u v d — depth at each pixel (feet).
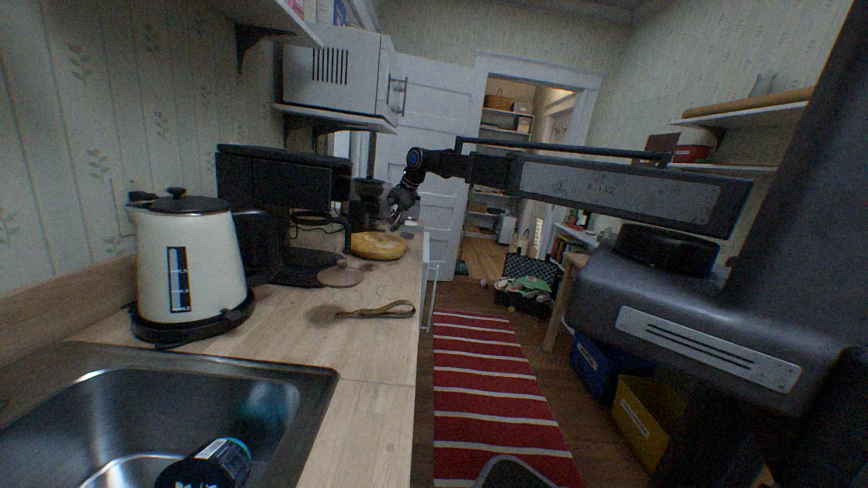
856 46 0.797
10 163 1.259
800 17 4.173
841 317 0.859
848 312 0.849
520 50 8.093
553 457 4.229
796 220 0.886
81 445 1.254
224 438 1.324
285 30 2.527
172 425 1.404
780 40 4.392
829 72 0.894
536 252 10.519
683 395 5.169
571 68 8.148
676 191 1.451
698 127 5.261
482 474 3.087
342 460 1.072
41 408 1.113
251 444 1.440
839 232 0.839
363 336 1.797
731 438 1.904
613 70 8.280
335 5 3.090
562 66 8.121
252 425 1.417
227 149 1.955
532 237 13.914
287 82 3.181
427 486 3.636
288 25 2.404
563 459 4.221
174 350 1.469
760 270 0.955
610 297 1.199
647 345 1.144
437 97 8.044
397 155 8.289
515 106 14.545
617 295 1.183
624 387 4.799
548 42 8.049
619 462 4.309
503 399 5.165
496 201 16.876
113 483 1.287
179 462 1.139
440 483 3.678
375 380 1.469
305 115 3.458
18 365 1.241
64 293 1.416
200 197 1.629
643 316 1.134
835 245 0.846
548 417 4.918
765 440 1.043
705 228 1.399
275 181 2.021
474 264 11.919
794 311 0.915
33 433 1.093
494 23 7.894
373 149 8.778
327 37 3.066
